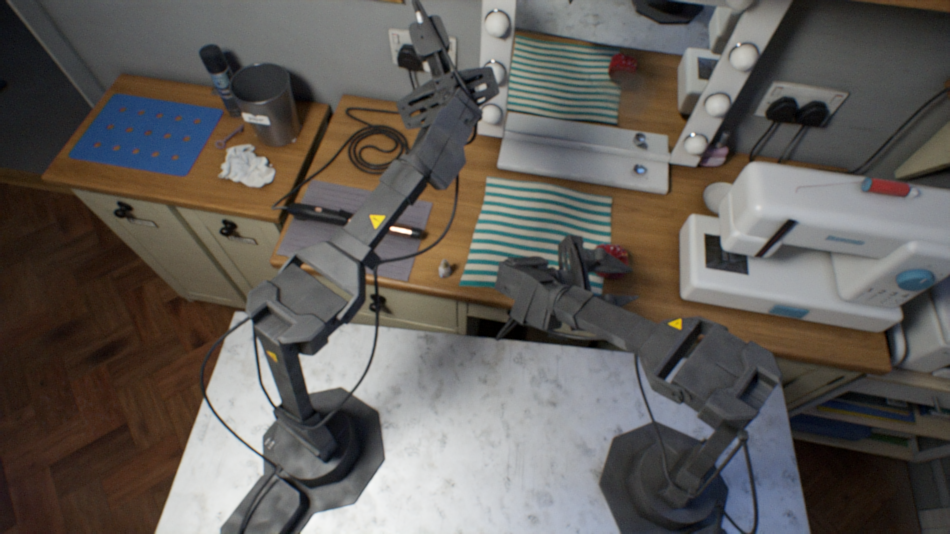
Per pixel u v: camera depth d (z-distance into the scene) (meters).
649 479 0.835
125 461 1.597
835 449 1.644
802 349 0.997
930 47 0.953
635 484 0.852
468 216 1.138
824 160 1.219
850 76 1.030
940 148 1.083
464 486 0.903
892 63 0.992
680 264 1.067
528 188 1.175
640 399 0.982
